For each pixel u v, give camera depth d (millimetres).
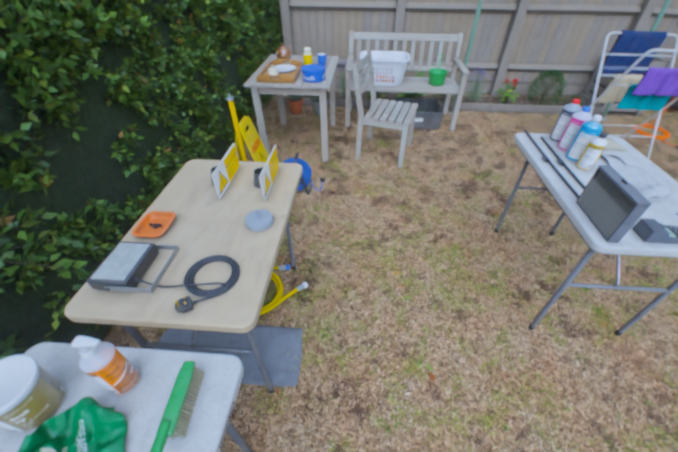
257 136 2441
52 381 749
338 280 1975
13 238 1176
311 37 4096
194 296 1003
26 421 698
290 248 1898
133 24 1583
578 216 1304
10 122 1145
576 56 4027
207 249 1156
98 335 1588
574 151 1604
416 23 3906
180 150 2220
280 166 1579
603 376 1545
